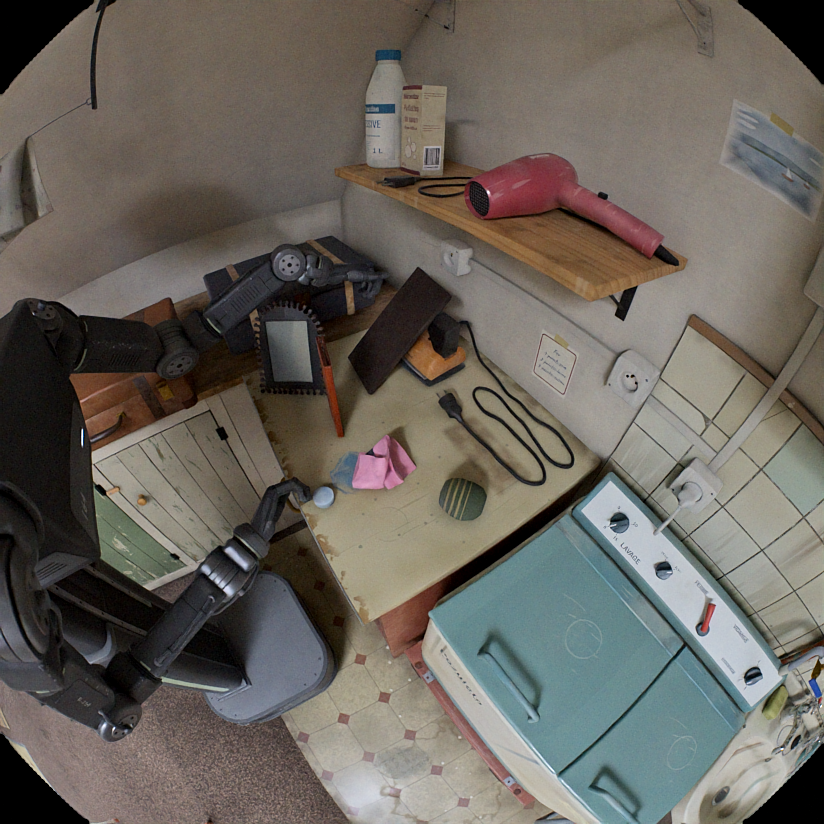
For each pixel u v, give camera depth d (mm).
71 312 394
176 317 909
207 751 824
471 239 791
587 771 319
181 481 1004
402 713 1015
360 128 903
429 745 935
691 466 493
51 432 274
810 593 320
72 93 276
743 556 454
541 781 389
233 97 581
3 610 106
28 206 303
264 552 526
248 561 497
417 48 598
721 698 346
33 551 176
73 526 251
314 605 1273
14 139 236
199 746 831
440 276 959
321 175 1074
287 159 914
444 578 602
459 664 463
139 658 338
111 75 314
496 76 502
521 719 388
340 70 636
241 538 511
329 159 1003
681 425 512
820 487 305
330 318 1049
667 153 352
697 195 349
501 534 608
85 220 654
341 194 1251
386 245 1135
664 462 570
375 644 1185
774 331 331
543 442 745
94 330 440
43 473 231
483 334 907
